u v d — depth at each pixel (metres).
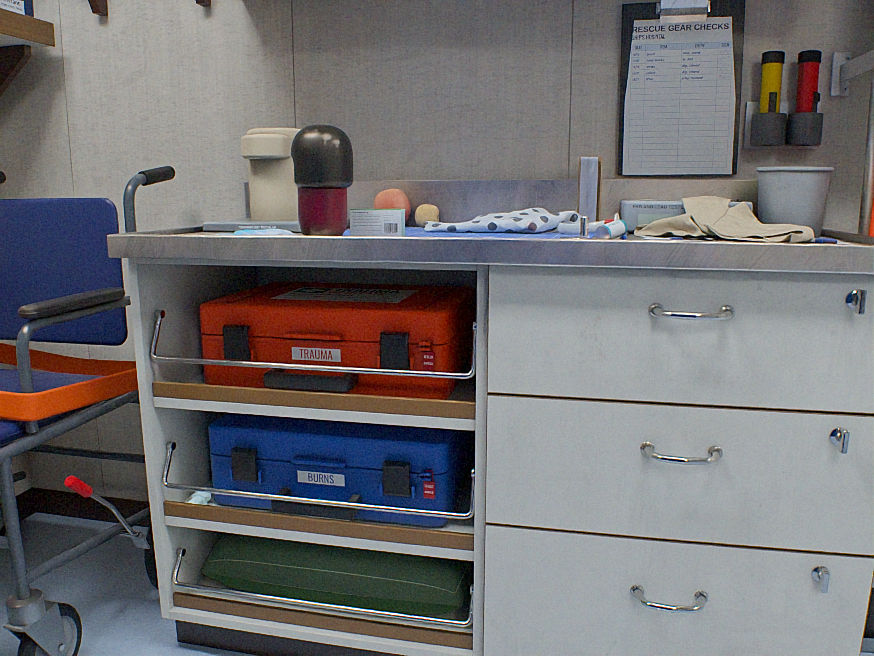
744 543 1.010
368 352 1.179
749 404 0.971
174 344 1.284
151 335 1.213
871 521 0.964
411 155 1.487
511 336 1.026
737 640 1.041
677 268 0.931
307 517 1.206
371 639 1.212
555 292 1.000
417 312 1.151
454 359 1.229
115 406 1.369
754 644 1.036
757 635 1.032
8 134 1.694
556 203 1.418
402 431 1.253
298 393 1.158
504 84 1.418
